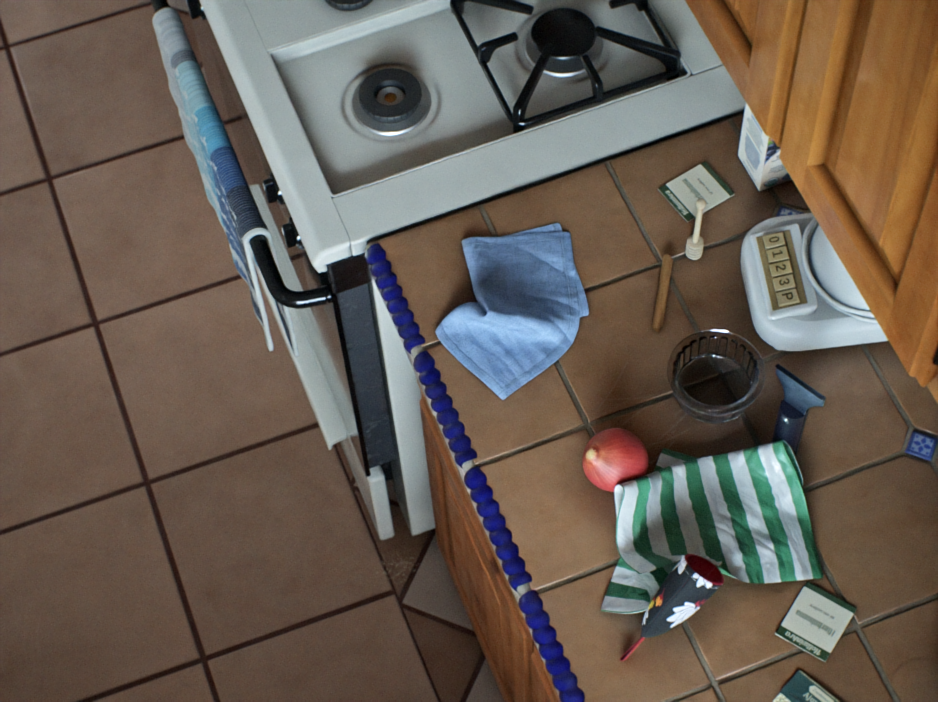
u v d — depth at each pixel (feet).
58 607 9.923
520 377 7.052
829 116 5.194
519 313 7.056
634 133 7.619
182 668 9.738
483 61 7.803
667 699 6.419
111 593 9.952
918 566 6.619
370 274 7.685
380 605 9.862
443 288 7.266
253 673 9.702
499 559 6.884
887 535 6.682
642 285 7.237
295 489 10.218
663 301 7.158
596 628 6.549
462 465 6.915
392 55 7.957
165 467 10.315
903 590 6.576
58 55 11.781
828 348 7.070
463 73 7.895
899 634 6.496
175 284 10.904
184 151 11.376
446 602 9.858
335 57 7.963
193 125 8.633
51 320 10.815
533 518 6.766
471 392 7.033
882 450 6.849
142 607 9.906
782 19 5.214
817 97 5.169
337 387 8.974
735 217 7.380
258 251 8.010
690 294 7.212
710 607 6.572
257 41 7.930
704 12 5.803
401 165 7.672
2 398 10.568
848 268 5.396
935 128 4.589
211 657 9.762
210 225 11.100
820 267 6.891
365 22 7.967
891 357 7.041
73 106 11.576
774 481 6.724
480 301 7.109
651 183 7.475
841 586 6.592
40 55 11.787
